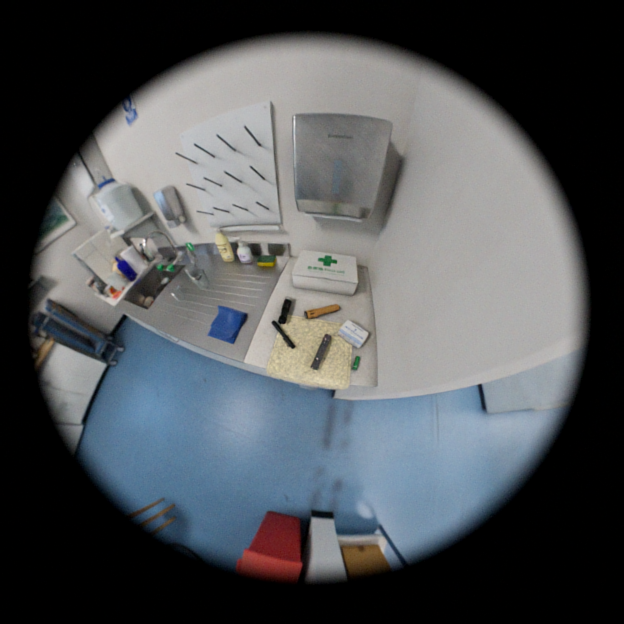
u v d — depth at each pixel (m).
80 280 0.665
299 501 0.537
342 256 0.638
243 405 0.996
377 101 0.173
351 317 0.541
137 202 0.492
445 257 0.191
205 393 1.016
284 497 0.554
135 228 0.516
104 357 0.988
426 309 0.241
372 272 0.651
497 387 0.710
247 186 0.475
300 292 0.616
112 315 1.202
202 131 0.260
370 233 0.589
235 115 0.232
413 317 0.285
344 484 0.620
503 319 0.085
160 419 0.779
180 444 0.692
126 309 0.542
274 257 0.726
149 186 0.424
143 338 1.273
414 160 0.240
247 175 0.435
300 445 0.827
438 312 0.205
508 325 0.078
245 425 0.896
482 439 0.596
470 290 0.138
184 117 0.198
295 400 1.049
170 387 0.989
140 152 0.255
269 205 0.546
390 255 0.451
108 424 0.537
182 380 1.054
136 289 0.695
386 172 0.363
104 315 1.067
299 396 1.070
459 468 0.505
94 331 0.786
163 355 1.180
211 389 1.047
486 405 0.755
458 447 0.633
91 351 0.672
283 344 0.468
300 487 0.613
